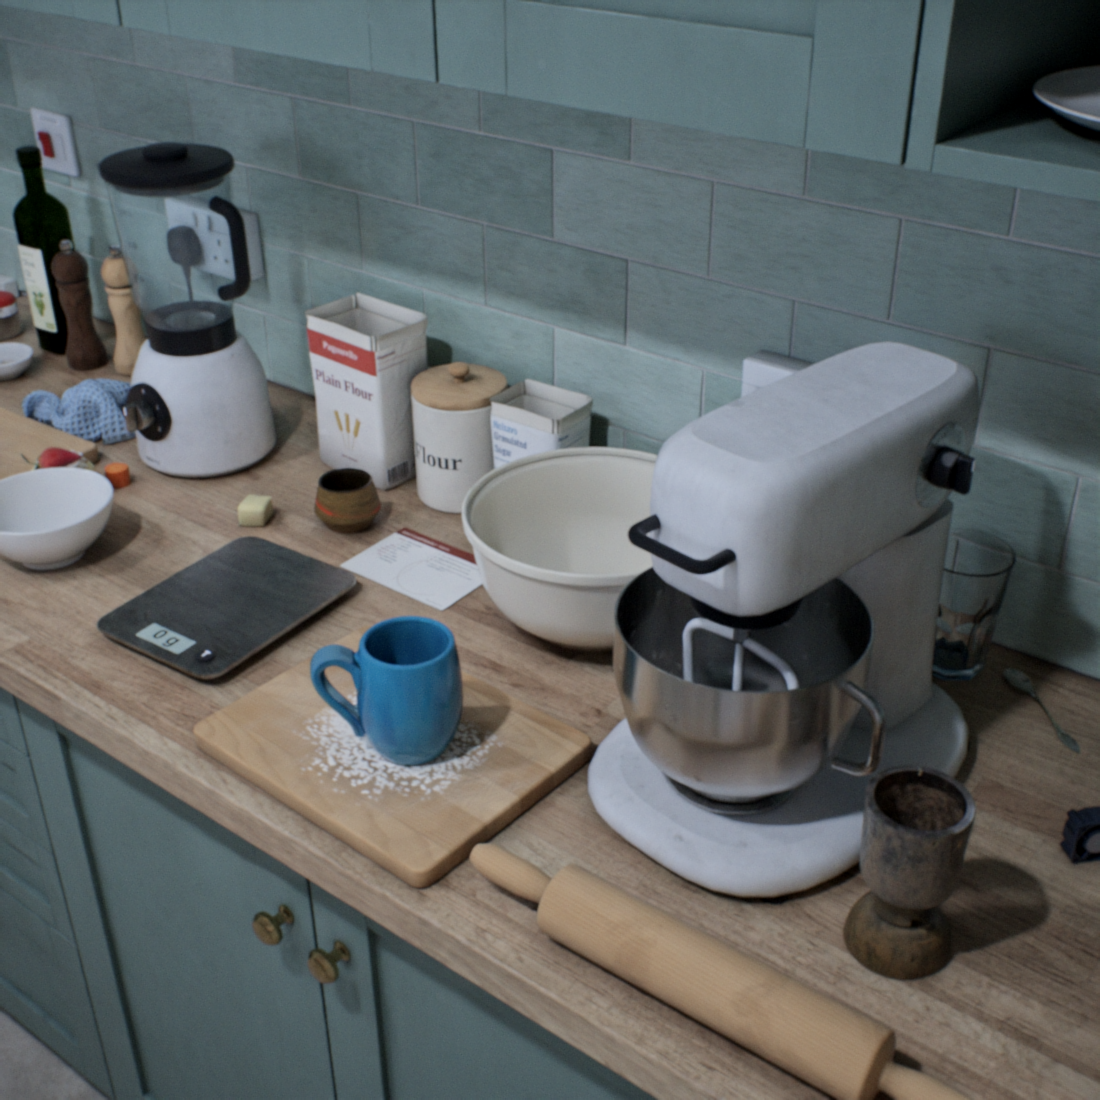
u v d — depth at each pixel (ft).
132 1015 5.451
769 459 3.129
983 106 2.971
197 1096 5.372
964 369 3.592
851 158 4.115
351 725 3.850
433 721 3.759
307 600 4.629
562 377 5.197
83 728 4.264
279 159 5.676
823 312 4.388
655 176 4.572
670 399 4.917
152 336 5.334
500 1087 3.894
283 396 6.194
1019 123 2.978
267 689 4.188
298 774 3.846
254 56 5.520
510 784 3.807
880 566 3.684
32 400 5.941
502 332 5.294
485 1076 3.921
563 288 5.014
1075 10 3.230
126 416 5.325
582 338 5.057
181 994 5.055
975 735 4.093
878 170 4.078
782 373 4.437
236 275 5.081
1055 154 2.760
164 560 4.970
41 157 6.245
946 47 2.736
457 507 5.240
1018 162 2.740
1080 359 3.934
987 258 3.982
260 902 4.353
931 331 4.192
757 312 4.542
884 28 2.797
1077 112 2.924
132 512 5.276
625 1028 3.172
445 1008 3.904
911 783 3.283
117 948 5.260
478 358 5.433
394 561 4.949
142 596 4.653
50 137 6.559
